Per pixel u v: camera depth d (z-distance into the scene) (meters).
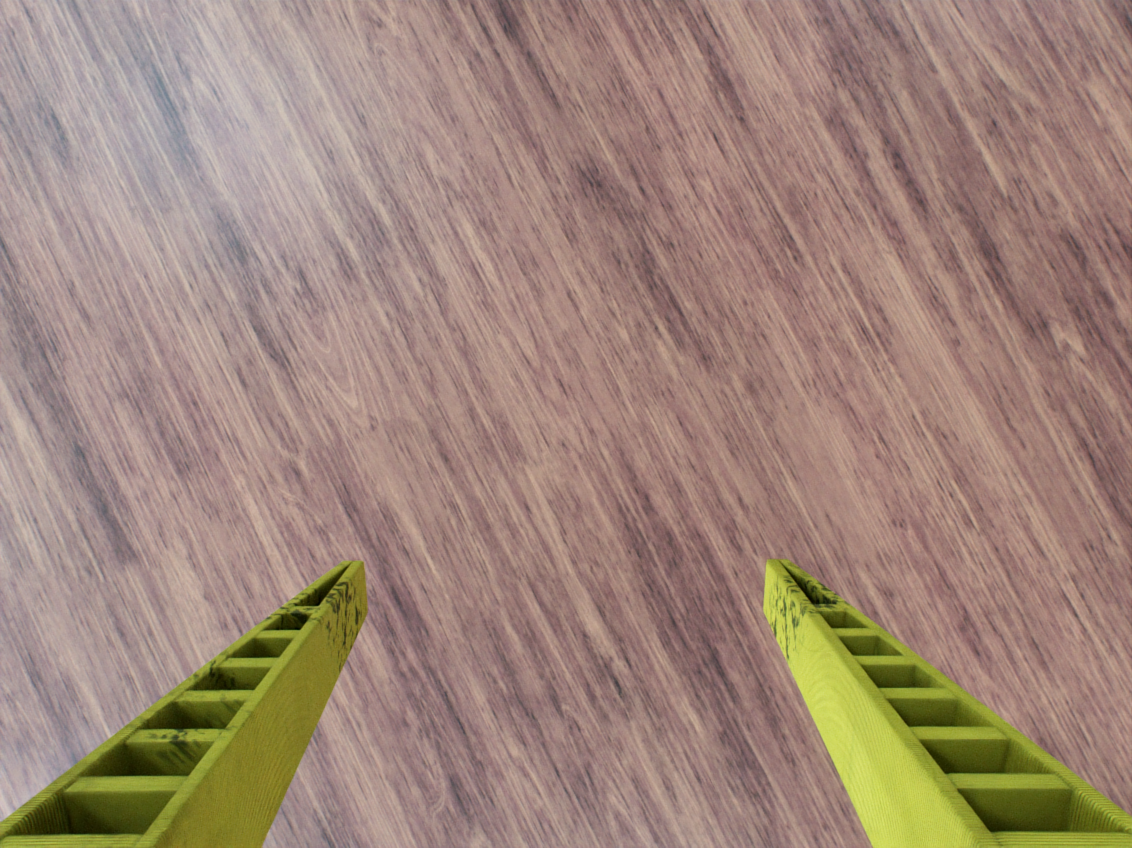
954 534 0.286
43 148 0.337
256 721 0.099
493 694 0.310
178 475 0.329
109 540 0.333
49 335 0.337
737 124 0.297
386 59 0.316
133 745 0.093
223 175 0.326
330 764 0.320
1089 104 0.280
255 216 0.324
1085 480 0.280
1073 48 0.281
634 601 0.303
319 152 0.320
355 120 0.318
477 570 0.311
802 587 0.143
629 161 0.302
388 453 0.316
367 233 0.317
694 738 0.300
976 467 0.285
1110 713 0.279
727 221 0.297
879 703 0.100
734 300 0.297
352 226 0.318
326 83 0.319
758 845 0.296
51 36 0.336
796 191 0.294
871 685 0.104
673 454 0.300
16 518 0.339
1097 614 0.280
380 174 0.316
